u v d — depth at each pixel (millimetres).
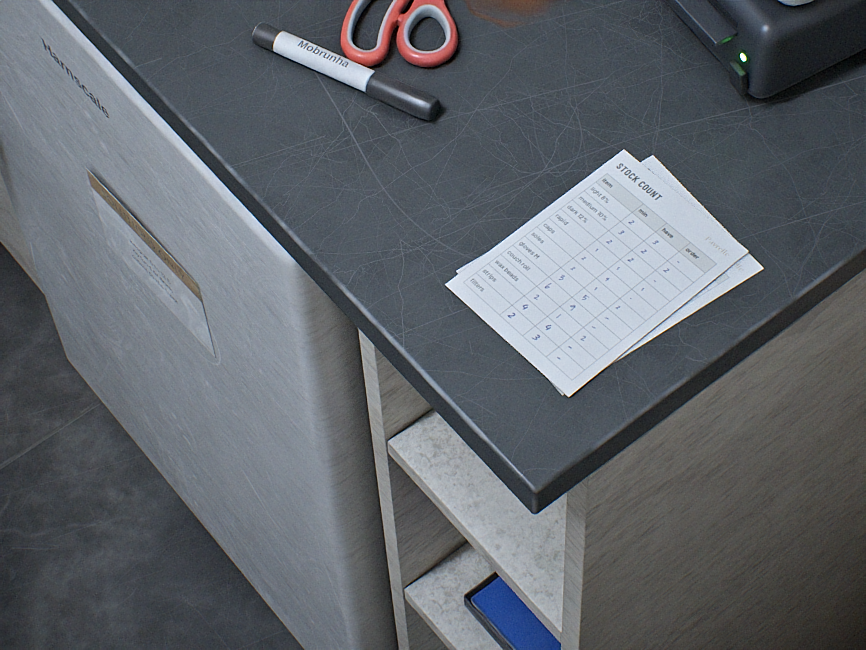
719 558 1390
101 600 2025
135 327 1750
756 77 1213
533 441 1101
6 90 1650
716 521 1330
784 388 1243
